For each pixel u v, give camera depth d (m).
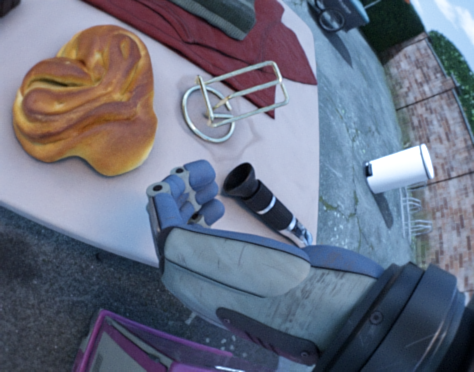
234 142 0.337
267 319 0.080
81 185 0.206
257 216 0.334
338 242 1.878
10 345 0.543
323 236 1.756
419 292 0.055
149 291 0.933
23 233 0.683
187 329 0.988
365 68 3.980
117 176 0.231
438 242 3.363
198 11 0.324
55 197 0.189
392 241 2.775
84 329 0.736
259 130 0.376
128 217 0.229
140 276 0.926
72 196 0.199
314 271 0.077
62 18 0.211
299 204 0.397
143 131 0.213
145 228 0.238
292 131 0.432
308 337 0.072
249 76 0.383
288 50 0.500
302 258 0.080
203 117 0.314
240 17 0.345
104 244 0.212
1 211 0.642
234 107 0.353
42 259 0.708
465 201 3.173
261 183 0.301
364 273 0.071
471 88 3.835
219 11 0.329
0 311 0.559
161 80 0.285
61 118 0.168
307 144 0.454
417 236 3.713
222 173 0.313
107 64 0.192
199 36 0.330
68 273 0.757
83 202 0.205
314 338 0.071
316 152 0.468
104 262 0.852
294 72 0.484
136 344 0.441
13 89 0.173
